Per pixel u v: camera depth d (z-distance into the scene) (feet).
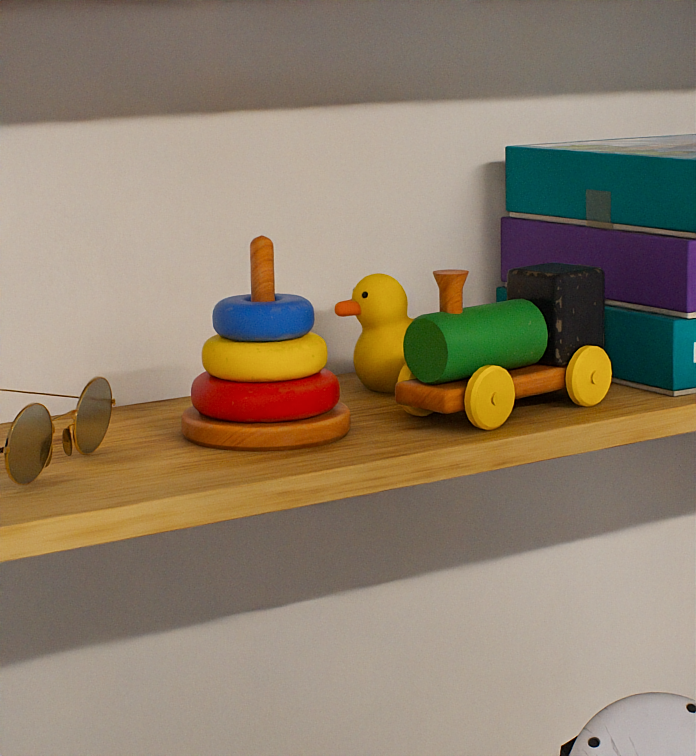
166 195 4.015
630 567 4.948
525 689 4.797
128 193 3.963
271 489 3.359
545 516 4.752
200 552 4.188
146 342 4.038
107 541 3.185
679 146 4.321
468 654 4.672
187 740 4.236
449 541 4.586
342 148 4.253
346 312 4.080
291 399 3.583
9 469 3.276
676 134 4.828
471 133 4.453
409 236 4.392
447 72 4.389
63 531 3.134
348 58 4.228
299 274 4.234
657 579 5.012
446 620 4.616
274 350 3.590
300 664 4.385
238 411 3.583
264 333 3.598
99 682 4.086
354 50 4.234
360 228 4.311
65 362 3.935
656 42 4.747
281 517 4.298
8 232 3.820
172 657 4.184
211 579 4.214
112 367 3.999
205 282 4.100
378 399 4.036
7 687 3.959
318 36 4.175
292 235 4.210
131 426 3.812
